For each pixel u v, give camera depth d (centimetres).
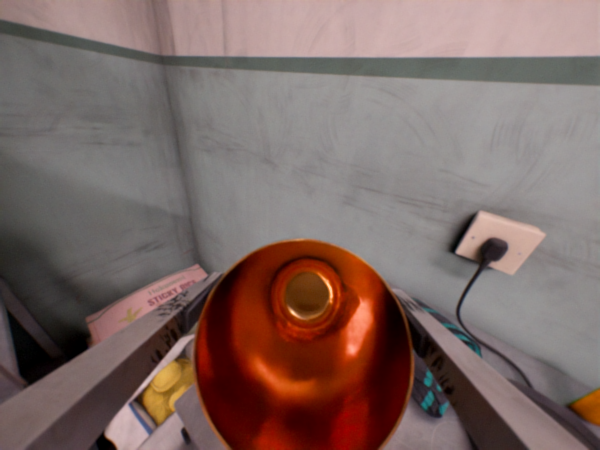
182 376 69.5
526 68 29.3
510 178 34.0
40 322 81.5
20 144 62.4
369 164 46.7
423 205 42.9
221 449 25.3
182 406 28.3
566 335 36.6
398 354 8.0
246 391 9.2
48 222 72.9
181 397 29.0
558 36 27.0
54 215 73.4
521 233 32.8
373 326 10.6
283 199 66.9
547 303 36.6
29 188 66.8
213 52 63.4
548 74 28.4
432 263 45.8
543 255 34.8
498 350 40.4
